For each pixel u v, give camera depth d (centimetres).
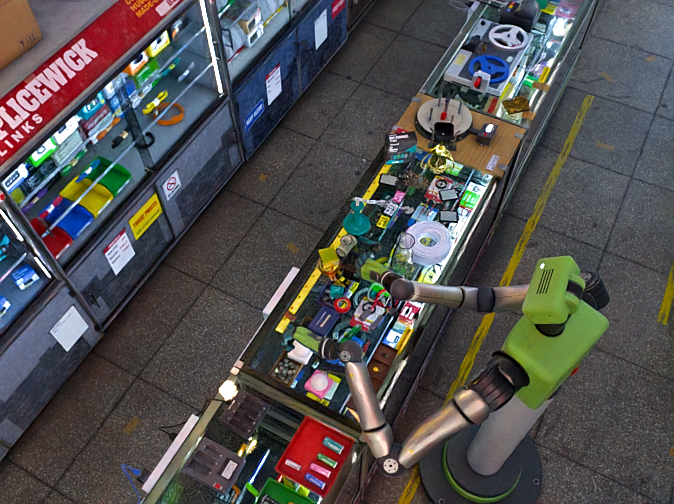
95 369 312.3
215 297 334.3
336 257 225.5
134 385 307.3
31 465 286.5
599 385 304.0
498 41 293.6
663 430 291.3
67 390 306.4
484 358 312.6
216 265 345.6
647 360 310.8
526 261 344.2
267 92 366.5
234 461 188.7
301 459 192.4
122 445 291.0
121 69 252.4
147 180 299.3
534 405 180.4
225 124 343.4
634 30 453.0
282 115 396.8
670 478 279.4
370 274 209.3
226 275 341.9
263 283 338.7
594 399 300.1
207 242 354.3
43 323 269.3
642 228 355.4
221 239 355.3
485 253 347.5
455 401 172.8
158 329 324.2
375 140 396.2
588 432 291.3
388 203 247.2
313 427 197.9
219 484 185.7
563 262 161.3
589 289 184.6
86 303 297.8
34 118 227.3
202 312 329.4
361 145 394.0
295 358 208.6
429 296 202.3
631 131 397.4
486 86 274.0
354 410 200.6
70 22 242.4
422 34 453.8
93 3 249.0
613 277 337.7
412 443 175.7
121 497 278.1
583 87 420.5
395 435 291.8
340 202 368.9
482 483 265.7
